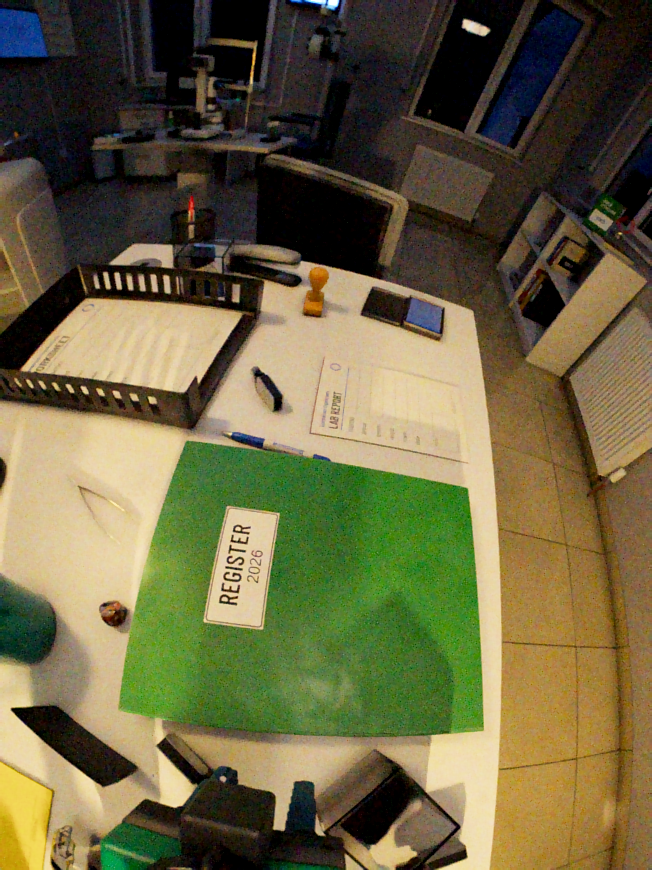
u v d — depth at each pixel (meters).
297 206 0.608
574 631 1.335
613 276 1.360
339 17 0.947
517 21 0.959
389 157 2.252
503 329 2.102
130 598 0.282
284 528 0.320
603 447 1.558
